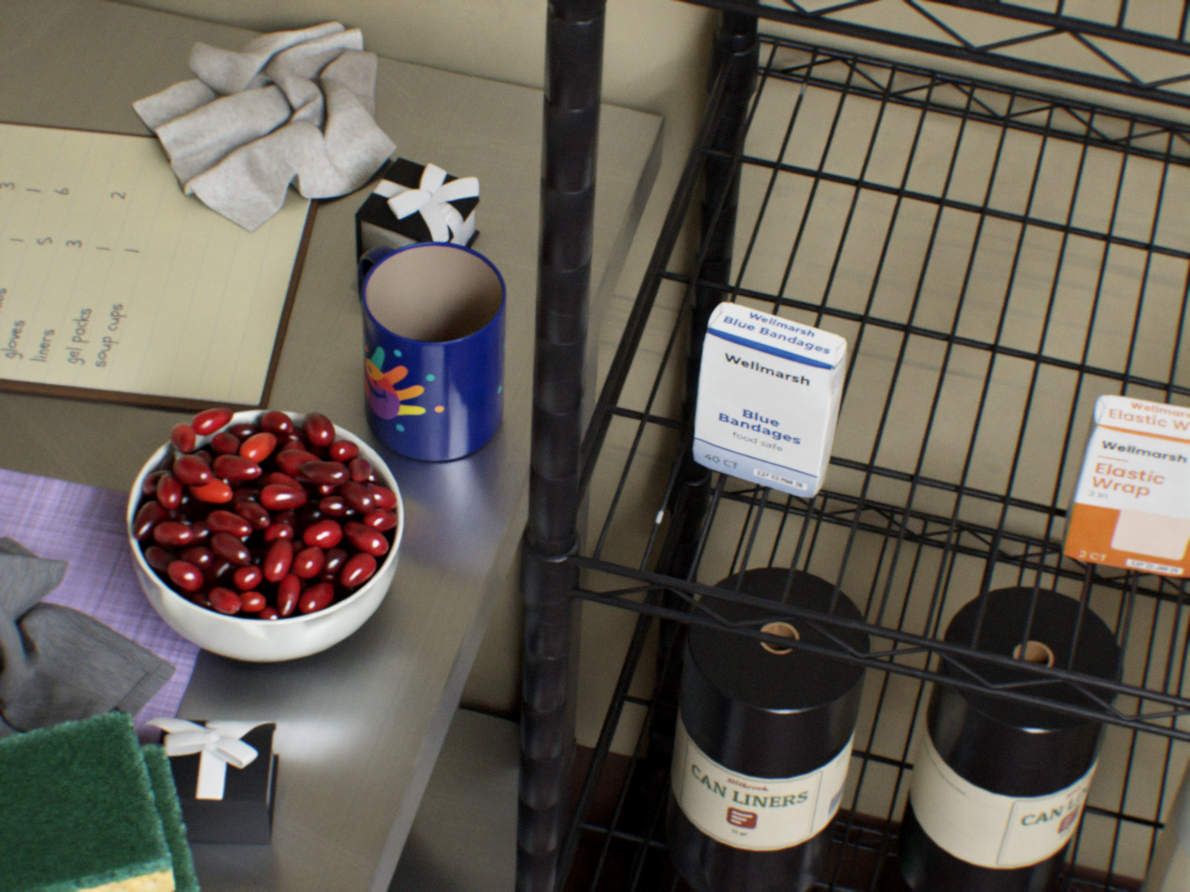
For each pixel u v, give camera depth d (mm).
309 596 1440
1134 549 1428
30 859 1242
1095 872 2307
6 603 1484
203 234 1701
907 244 1842
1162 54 1667
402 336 1617
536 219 1727
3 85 1795
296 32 1797
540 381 1338
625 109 1799
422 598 1526
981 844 1705
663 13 1752
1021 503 1474
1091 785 2223
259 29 1858
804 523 1455
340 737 1462
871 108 1763
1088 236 1614
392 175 1688
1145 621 2057
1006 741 1622
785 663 1636
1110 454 1379
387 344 1529
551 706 1535
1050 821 1691
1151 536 1418
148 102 1786
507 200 1738
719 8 1137
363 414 1614
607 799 2423
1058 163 1754
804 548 2102
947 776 1682
